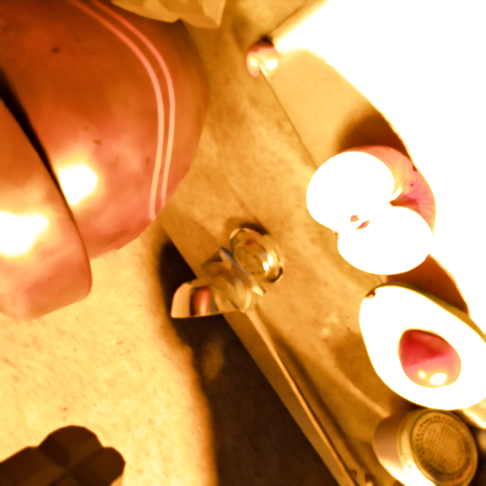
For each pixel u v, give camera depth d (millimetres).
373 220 225
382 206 216
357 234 239
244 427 579
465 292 261
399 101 215
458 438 325
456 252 248
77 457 79
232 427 567
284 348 464
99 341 470
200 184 378
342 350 393
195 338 546
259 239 359
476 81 187
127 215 238
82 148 199
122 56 209
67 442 81
